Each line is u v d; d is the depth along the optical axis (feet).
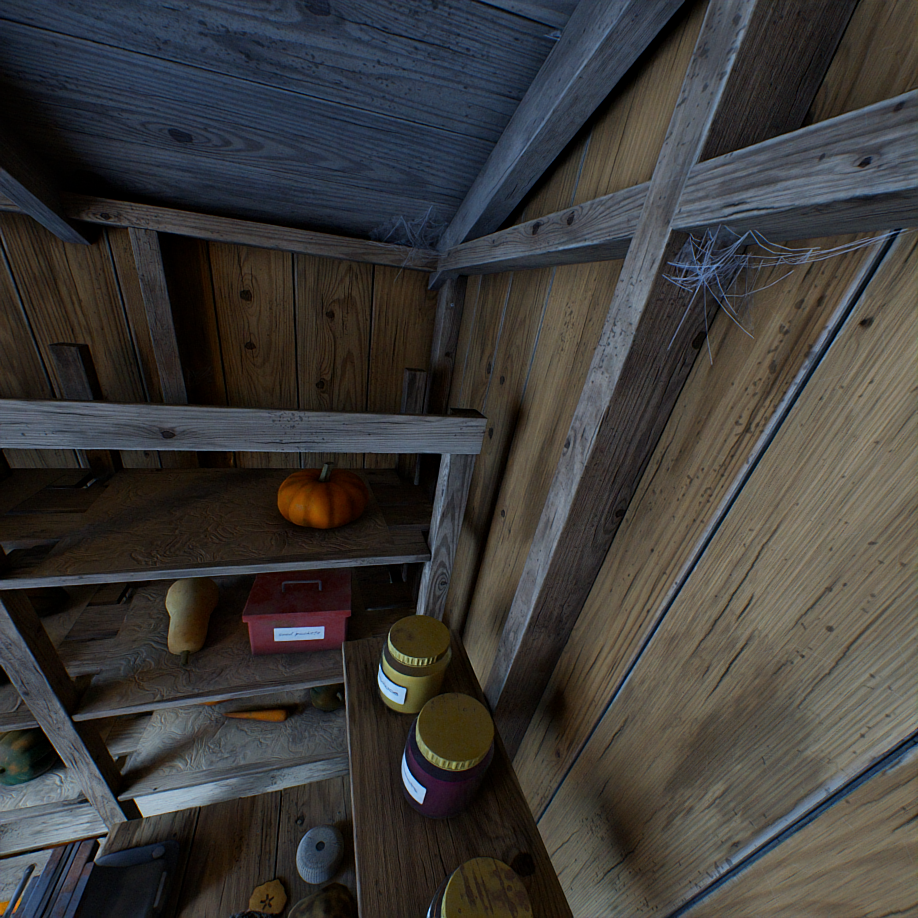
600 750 1.376
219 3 1.152
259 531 2.110
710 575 0.982
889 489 0.671
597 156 1.371
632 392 1.017
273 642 2.484
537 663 1.585
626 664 1.256
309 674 2.443
